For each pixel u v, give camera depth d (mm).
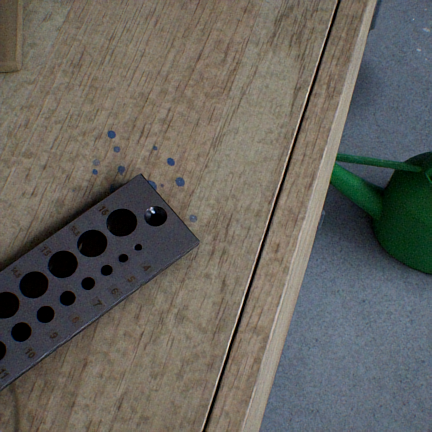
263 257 475
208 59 527
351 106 1573
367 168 1520
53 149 500
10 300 462
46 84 518
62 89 517
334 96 519
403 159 1528
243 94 517
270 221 501
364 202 1395
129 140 503
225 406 441
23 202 486
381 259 1449
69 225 470
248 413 440
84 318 448
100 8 542
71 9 542
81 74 522
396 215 1354
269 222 495
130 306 461
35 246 465
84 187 490
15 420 435
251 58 528
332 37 537
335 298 1419
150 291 465
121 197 477
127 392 442
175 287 466
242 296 464
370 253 1453
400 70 1607
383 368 1371
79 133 505
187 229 469
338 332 1395
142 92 517
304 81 521
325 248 1456
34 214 483
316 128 509
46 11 541
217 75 522
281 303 465
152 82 520
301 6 545
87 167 495
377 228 1442
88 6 543
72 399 440
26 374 445
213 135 505
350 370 1369
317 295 1421
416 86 1592
